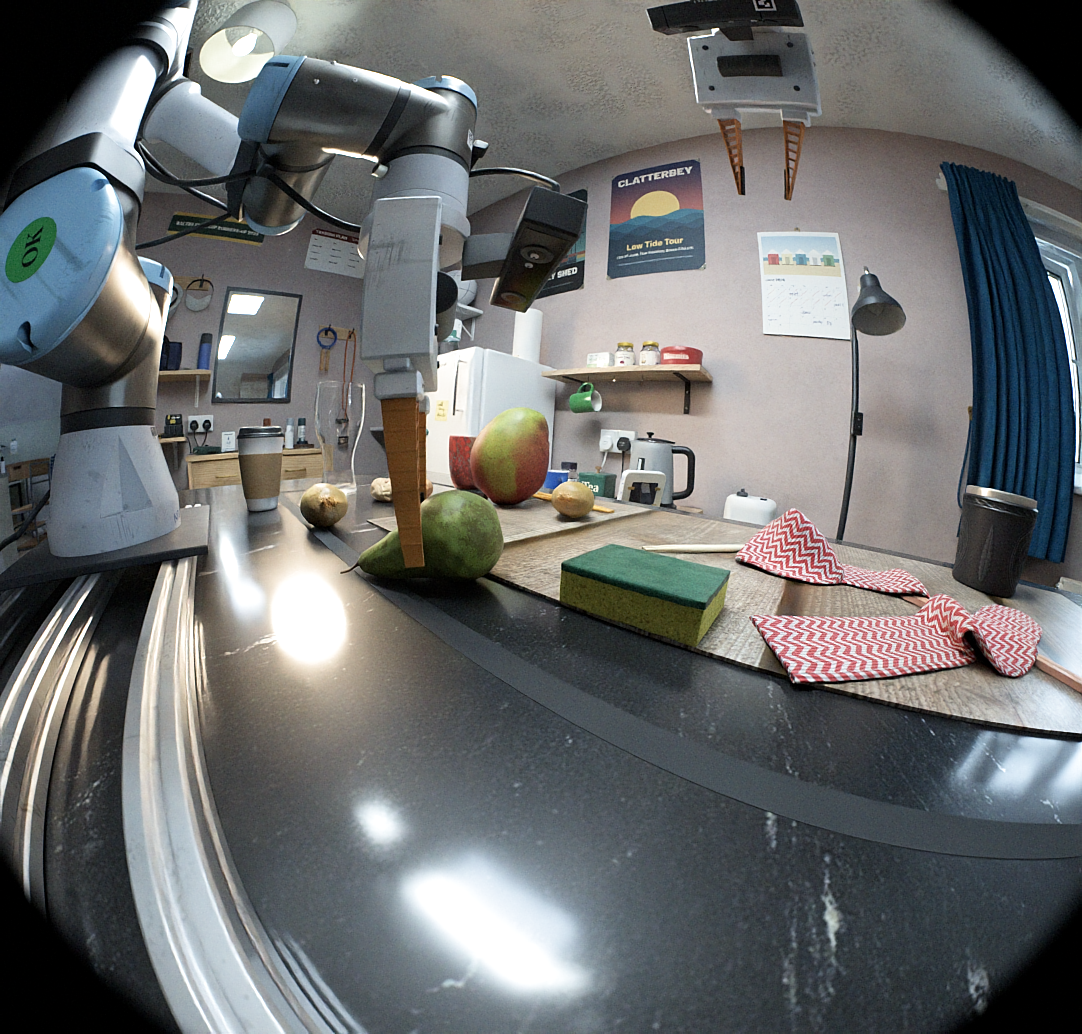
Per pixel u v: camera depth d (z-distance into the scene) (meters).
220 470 1.162
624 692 0.127
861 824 0.053
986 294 0.432
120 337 0.085
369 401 2.120
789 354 0.977
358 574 0.218
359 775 0.075
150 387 0.145
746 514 0.938
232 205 0.145
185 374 1.040
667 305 1.193
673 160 1.015
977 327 0.524
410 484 0.168
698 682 0.132
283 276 1.423
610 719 0.111
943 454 0.713
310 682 0.109
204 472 1.099
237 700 0.087
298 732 0.084
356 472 2.148
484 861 0.057
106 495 0.114
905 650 0.128
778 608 0.197
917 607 0.184
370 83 0.087
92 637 0.074
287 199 0.154
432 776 0.081
